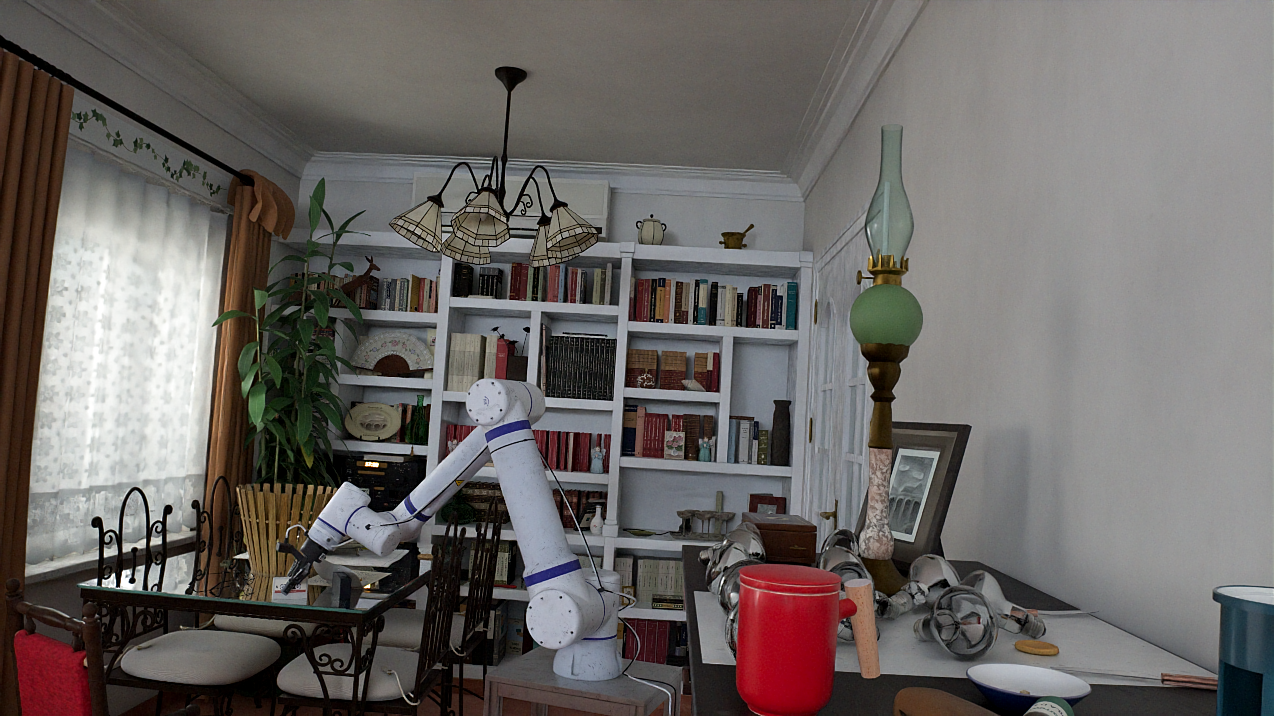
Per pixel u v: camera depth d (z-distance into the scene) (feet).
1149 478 3.783
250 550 9.768
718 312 14.320
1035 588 4.735
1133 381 3.973
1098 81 4.457
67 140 8.865
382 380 14.281
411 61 11.006
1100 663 3.176
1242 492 3.129
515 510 8.038
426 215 10.643
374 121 13.496
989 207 6.035
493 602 14.147
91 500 10.300
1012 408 5.429
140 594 8.549
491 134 13.857
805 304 14.085
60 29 9.331
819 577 2.465
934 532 4.954
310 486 10.669
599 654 8.257
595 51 10.405
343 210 15.727
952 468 5.024
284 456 13.270
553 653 9.026
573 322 15.406
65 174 9.858
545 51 10.485
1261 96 3.121
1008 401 5.502
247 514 9.679
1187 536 3.462
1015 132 5.604
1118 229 4.187
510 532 13.926
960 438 5.060
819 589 2.421
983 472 5.873
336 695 8.758
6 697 8.465
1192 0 3.596
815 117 12.057
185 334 12.094
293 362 14.007
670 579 14.265
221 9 9.695
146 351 11.103
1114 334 4.178
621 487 15.006
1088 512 4.336
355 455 15.385
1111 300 4.225
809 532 5.210
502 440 8.140
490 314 15.239
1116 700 2.729
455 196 14.978
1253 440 3.085
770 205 15.435
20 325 8.406
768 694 2.410
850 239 10.897
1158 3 3.875
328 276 13.386
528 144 14.284
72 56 9.564
